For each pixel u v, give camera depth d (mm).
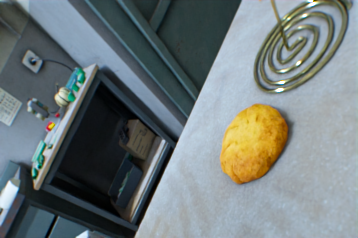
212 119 217
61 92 1333
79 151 1781
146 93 1287
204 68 1357
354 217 110
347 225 111
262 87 181
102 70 1416
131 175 1680
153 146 1773
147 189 1651
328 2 166
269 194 146
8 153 1498
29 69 1466
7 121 1454
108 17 974
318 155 133
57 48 1535
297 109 154
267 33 206
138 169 1703
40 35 1462
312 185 129
